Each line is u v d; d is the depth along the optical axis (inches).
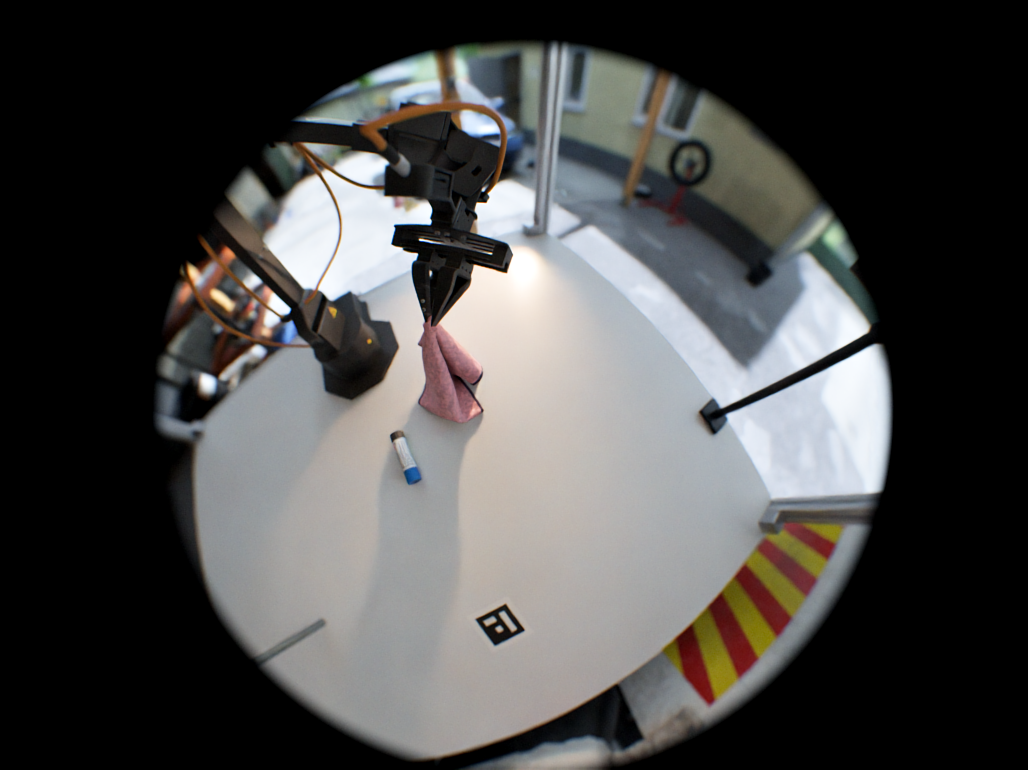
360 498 12.90
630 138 77.52
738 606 12.63
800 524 14.32
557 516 12.92
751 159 42.39
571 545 12.30
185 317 15.71
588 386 15.89
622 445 14.44
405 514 12.73
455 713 7.79
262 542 10.91
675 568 11.47
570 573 11.68
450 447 14.31
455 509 12.98
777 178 39.23
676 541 12.12
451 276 8.16
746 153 42.21
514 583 11.47
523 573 11.70
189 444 39.98
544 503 13.20
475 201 7.49
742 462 13.85
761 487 13.06
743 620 11.02
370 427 14.65
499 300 18.69
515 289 19.20
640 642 9.75
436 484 13.47
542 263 20.69
